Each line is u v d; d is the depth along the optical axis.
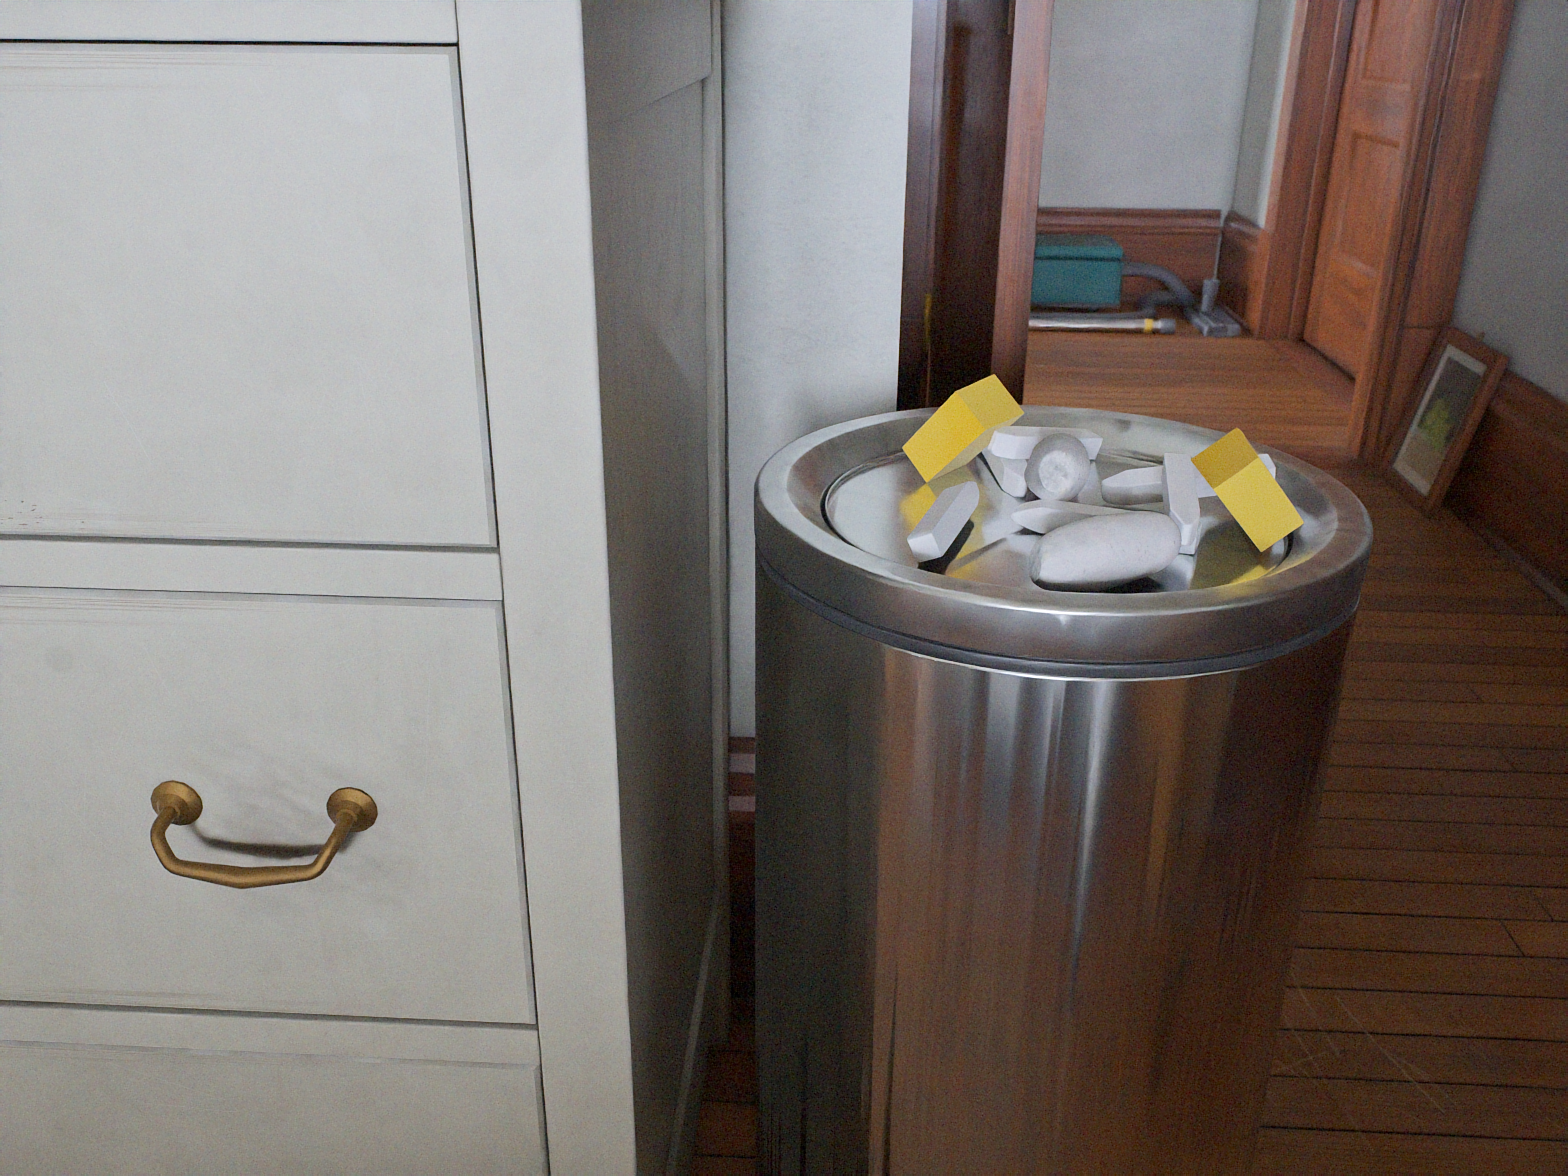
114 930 0.605
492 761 0.559
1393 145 3.038
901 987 0.643
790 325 0.979
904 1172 0.685
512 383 0.494
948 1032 0.640
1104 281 3.787
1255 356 3.449
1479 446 2.314
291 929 0.599
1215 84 3.849
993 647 0.557
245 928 0.600
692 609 0.876
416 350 0.492
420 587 0.529
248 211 0.476
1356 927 1.319
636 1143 0.640
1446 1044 1.171
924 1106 0.663
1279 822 0.619
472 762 0.560
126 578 0.534
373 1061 0.626
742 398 1.002
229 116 0.464
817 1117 0.717
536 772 0.559
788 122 0.924
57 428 0.512
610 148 0.545
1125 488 0.695
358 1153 0.649
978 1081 0.645
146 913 0.600
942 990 0.632
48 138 0.470
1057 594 0.555
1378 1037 1.178
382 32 0.449
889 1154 0.686
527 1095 0.629
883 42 0.901
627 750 0.581
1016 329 1.679
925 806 0.600
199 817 0.578
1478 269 2.380
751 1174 1.036
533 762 0.557
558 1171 0.645
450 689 0.547
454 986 0.606
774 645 0.654
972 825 0.593
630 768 0.591
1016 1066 0.636
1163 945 0.613
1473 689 1.779
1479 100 2.334
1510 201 2.270
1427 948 1.290
